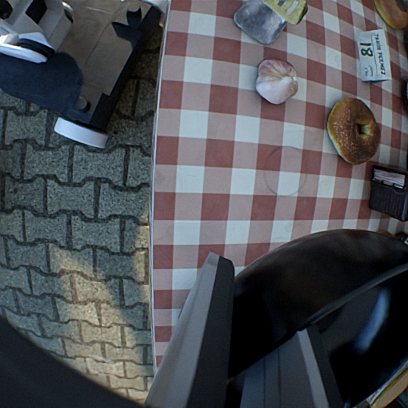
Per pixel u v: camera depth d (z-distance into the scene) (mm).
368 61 299
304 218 352
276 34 276
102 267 1068
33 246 979
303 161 331
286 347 53
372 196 364
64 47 678
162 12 732
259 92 283
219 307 52
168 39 258
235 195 321
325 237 80
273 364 53
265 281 72
